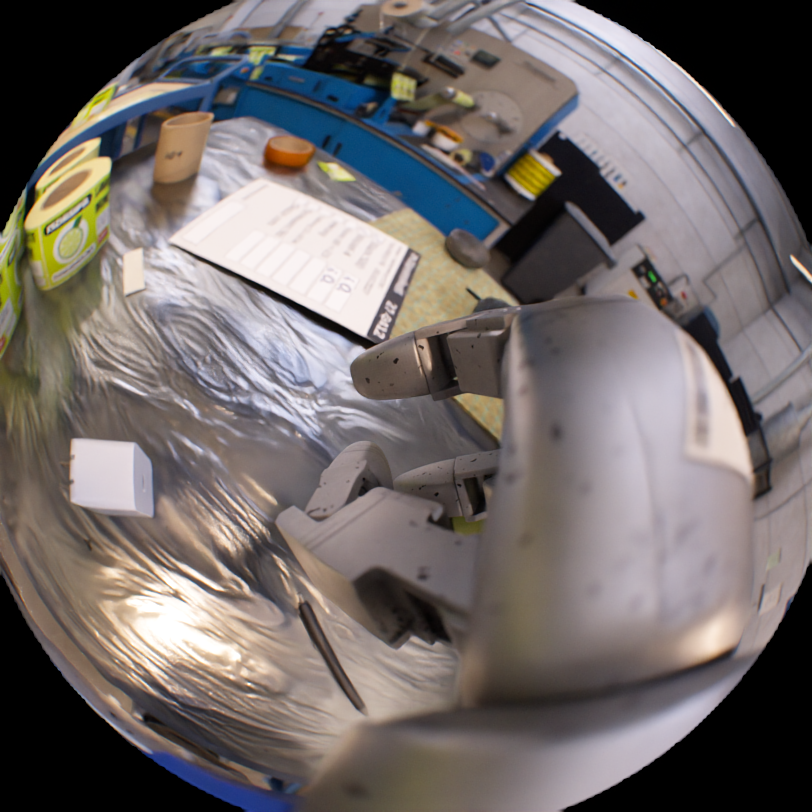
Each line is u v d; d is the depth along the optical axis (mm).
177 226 276
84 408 165
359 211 452
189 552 180
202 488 206
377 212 475
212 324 262
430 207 1602
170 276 253
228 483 219
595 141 2301
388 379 119
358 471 86
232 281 290
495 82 1185
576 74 1607
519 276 2290
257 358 274
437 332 109
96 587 115
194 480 205
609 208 1872
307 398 285
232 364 259
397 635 55
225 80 1176
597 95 1728
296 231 358
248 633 173
